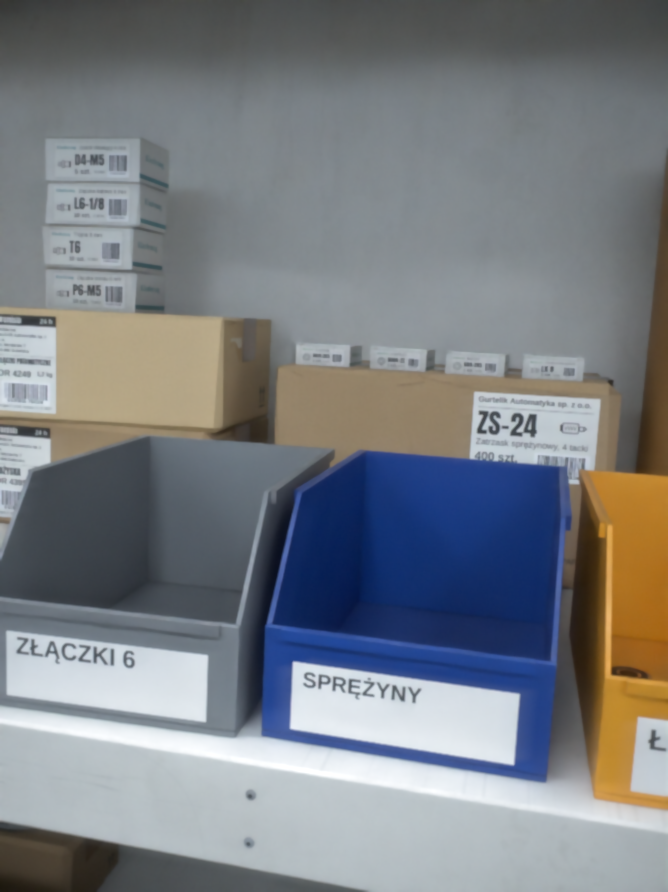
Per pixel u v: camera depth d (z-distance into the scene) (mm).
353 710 460
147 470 706
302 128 999
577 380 770
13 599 488
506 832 422
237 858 457
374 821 437
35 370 869
